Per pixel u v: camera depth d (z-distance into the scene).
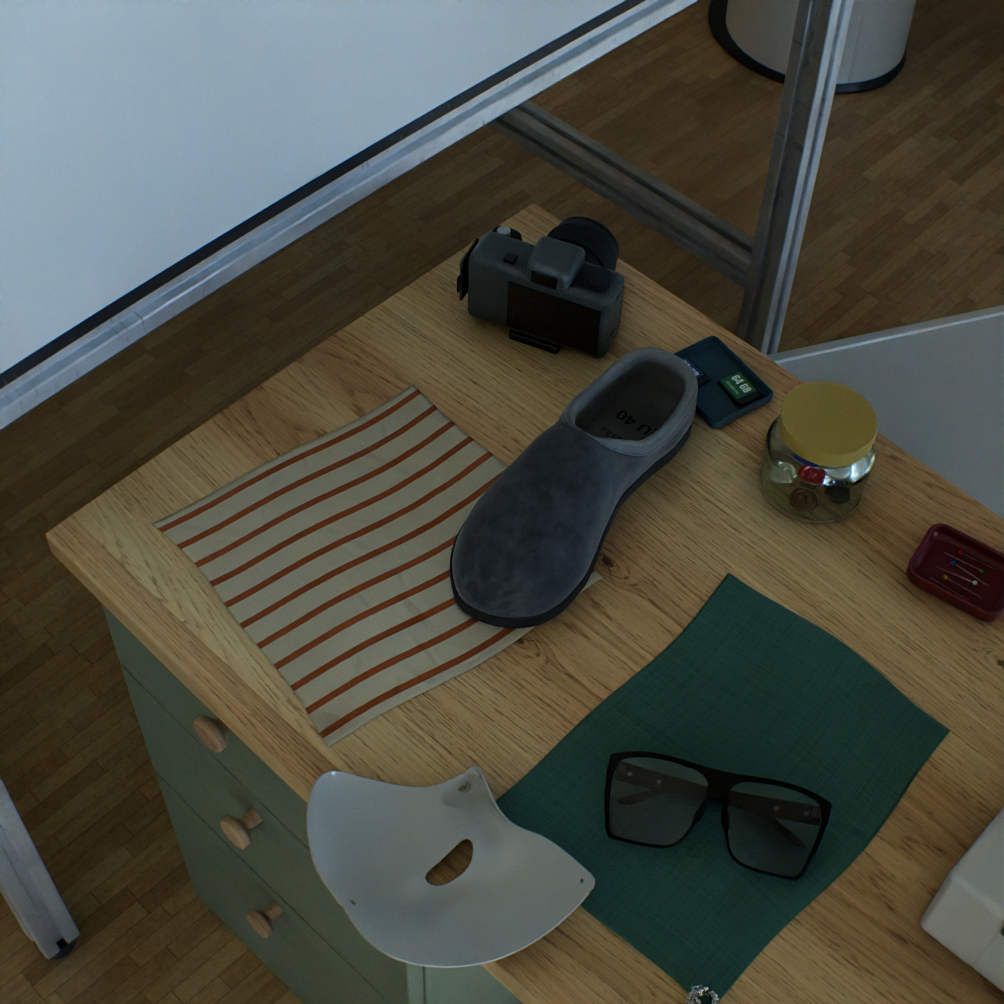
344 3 1.124
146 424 2.198
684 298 2.394
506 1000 1.511
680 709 1.080
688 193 2.550
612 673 1.097
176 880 1.770
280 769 1.050
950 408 1.968
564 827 1.021
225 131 1.113
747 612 1.132
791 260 2.100
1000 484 1.892
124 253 1.109
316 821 0.980
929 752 1.063
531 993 0.949
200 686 1.079
